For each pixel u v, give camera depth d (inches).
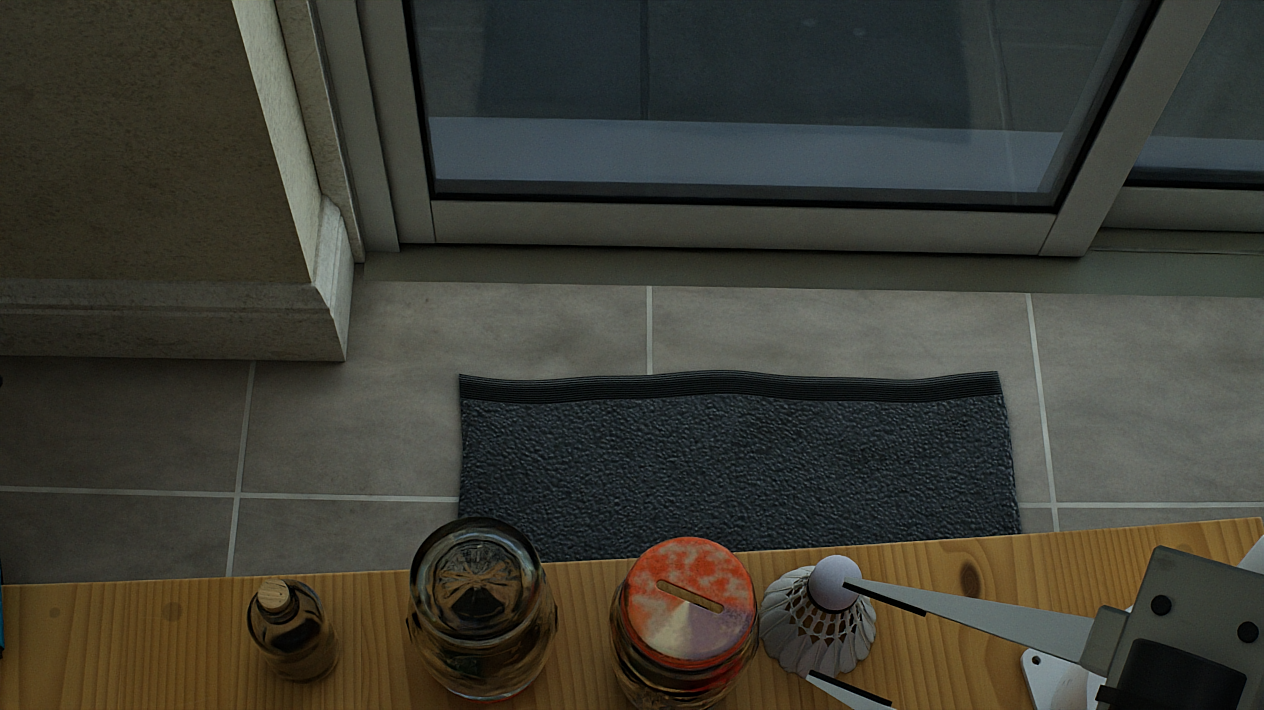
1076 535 35.33
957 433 68.30
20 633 33.27
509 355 69.43
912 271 72.06
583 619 34.01
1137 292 72.18
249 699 32.87
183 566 64.35
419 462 66.94
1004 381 69.81
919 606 20.65
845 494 66.79
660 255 71.84
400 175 66.32
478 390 68.34
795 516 66.24
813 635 34.04
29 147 55.30
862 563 34.84
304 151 61.86
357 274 70.99
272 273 63.52
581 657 33.62
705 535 65.66
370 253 71.30
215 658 33.24
